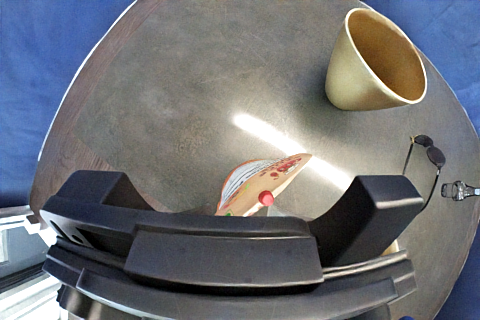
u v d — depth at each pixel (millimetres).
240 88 319
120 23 349
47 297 801
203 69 325
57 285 990
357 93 202
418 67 158
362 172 299
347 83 206
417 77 164
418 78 162
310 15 324
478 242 206
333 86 251
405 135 296
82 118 334
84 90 340
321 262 52
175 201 312
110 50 344
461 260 246
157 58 332
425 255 271
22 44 160
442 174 282
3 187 236
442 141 287
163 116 323
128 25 346
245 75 320
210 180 312
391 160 296
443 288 247
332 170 302
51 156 336
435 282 256
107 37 348
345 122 306
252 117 315
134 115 326
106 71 338
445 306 215
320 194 301
